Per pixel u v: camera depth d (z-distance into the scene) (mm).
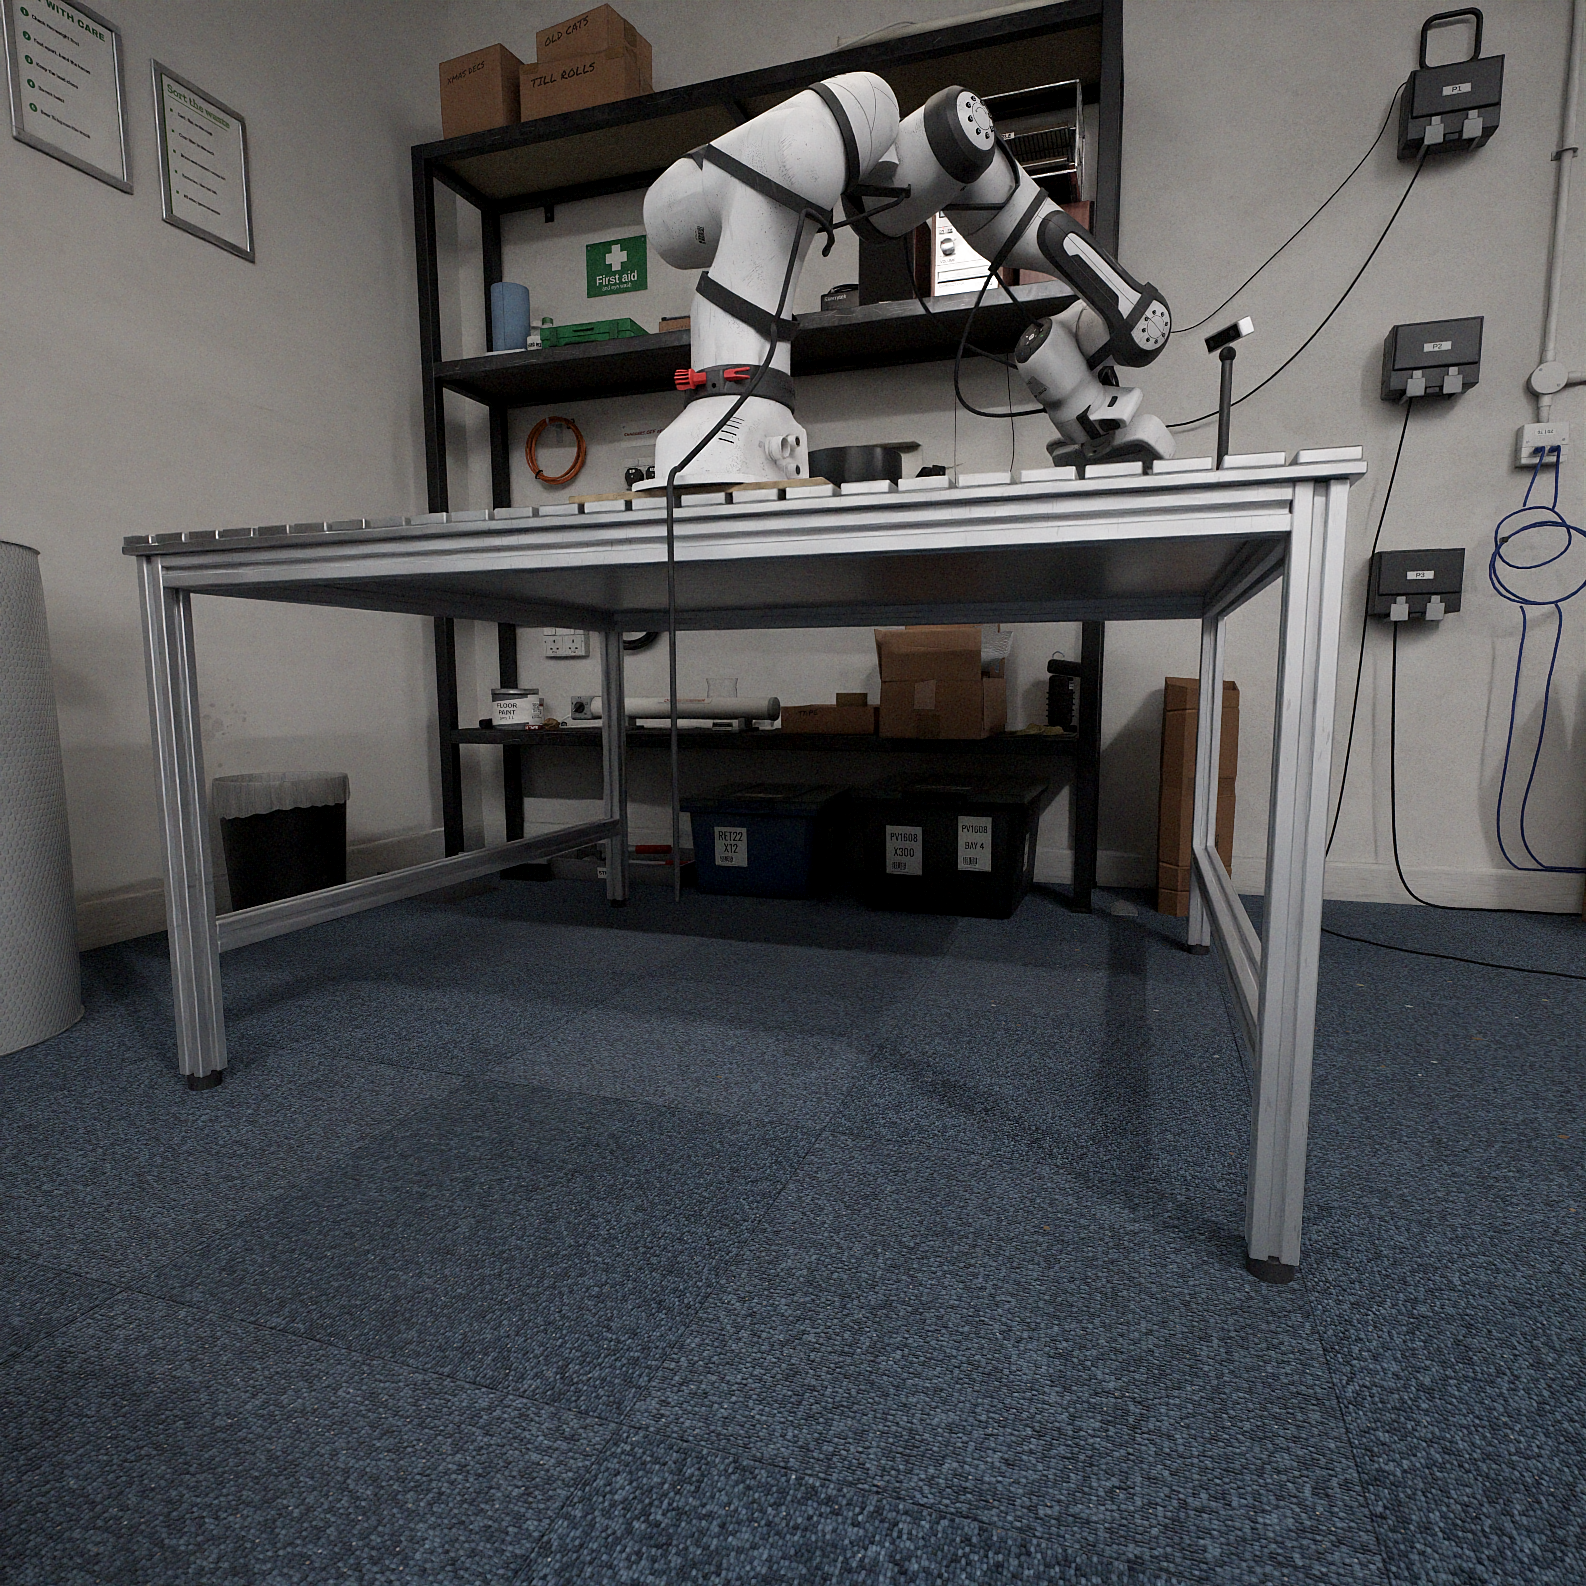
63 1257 928
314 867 2191
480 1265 913
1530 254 2162
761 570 1418
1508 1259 916
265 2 2343
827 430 2720
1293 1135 860
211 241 2223
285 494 2451
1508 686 2271
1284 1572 595
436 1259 923
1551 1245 939
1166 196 2380
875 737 2410
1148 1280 886
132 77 2045
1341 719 2391
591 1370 772
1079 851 2282
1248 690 2451
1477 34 2125
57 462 1933
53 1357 790
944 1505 644
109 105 1997
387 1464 680
